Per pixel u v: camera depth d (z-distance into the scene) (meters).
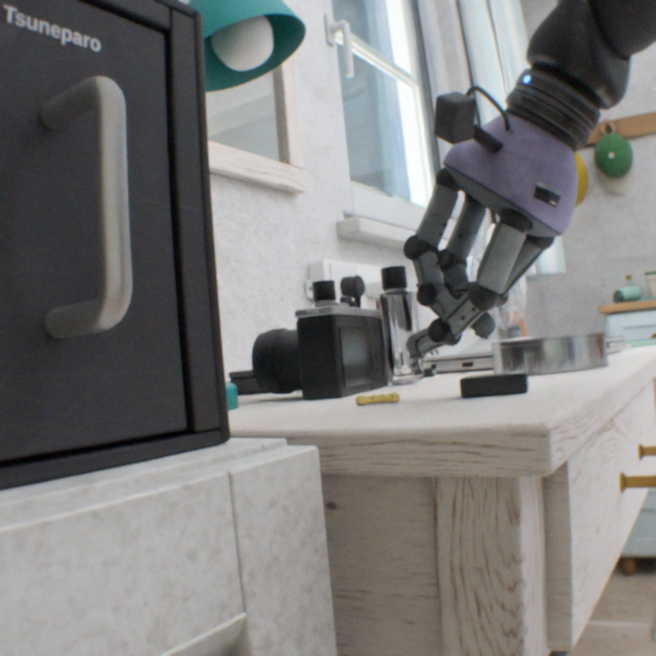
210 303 0.301
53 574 0.173
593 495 0.373
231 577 0.235
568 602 0.318
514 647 0.287
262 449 0.288
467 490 0.302
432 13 1.881
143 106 0.276
